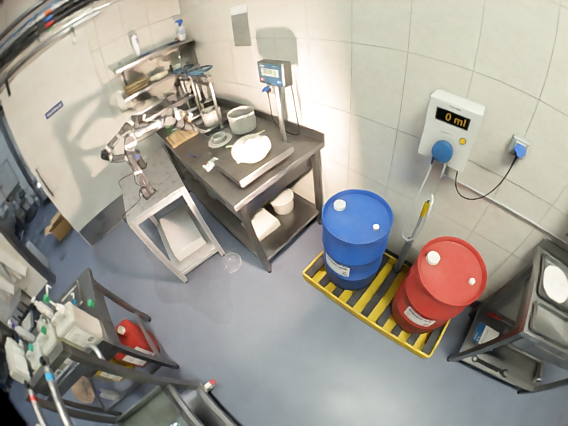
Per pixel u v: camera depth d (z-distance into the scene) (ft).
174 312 4.925
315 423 3.245
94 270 5.462
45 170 3.692
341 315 5.059
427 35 2.434
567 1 0.846
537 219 2.676
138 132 3.433
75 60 3.320
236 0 3.939
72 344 1.606
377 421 3.204
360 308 5.124
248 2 3.807
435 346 4.017
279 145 4.573
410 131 3.556
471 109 2.340
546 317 1.906
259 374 4.032
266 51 4.469
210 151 5.002
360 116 4.042
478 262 3.361
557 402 2.031
